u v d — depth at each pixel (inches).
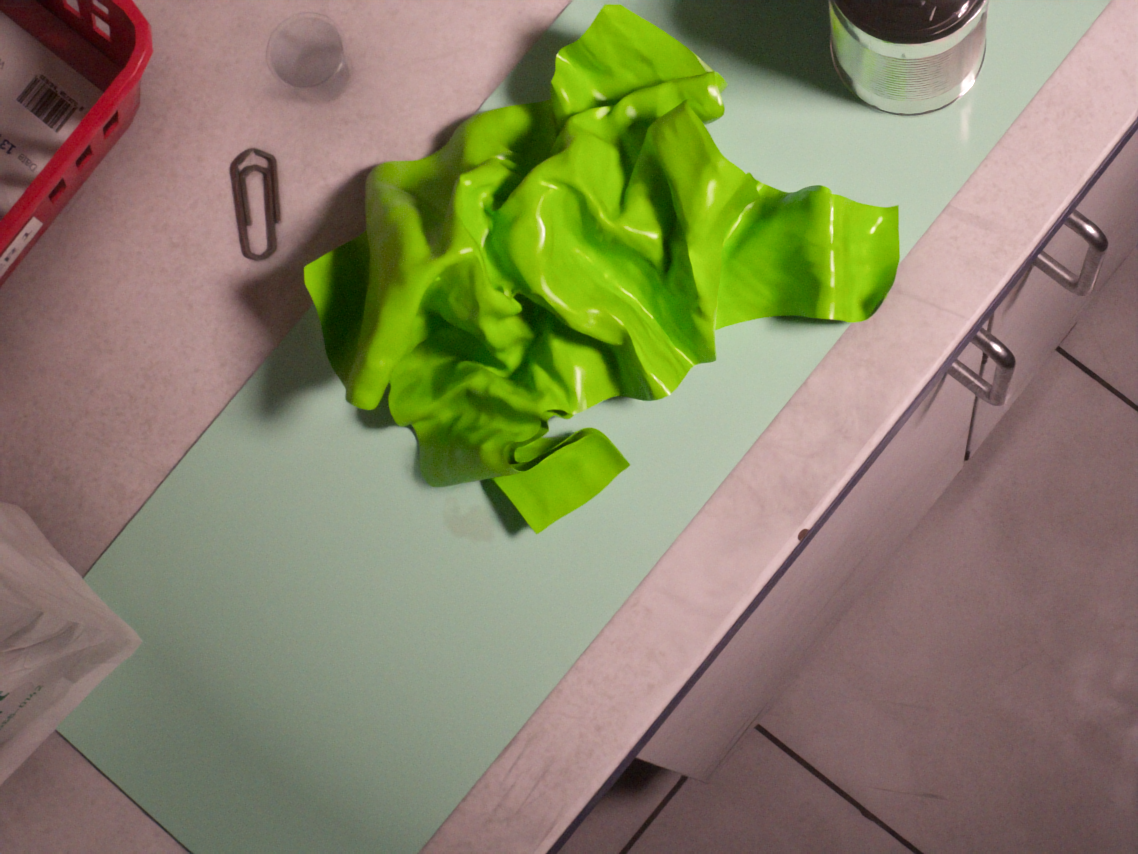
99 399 45.21
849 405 44.85
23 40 47.16
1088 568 78.83
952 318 45.29
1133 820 76.37
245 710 43.36
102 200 46.38
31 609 38.05
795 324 45.26
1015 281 46.12
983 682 77.83
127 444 44.94
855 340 45.21
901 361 45.07
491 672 43.49
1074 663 77.93
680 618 43.77
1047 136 46.27
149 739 43.23
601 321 43.41
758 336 45.21
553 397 43.75
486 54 47.05
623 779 77.18
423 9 47.36
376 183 45.13
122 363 45.41
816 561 56.88
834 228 44.19
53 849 42.71
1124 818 76.40
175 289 45.82
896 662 78.10
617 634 43.71
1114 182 58.89
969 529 79.32
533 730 43.22
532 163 45.55
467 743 43.11
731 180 43.23
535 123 46.30
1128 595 78.53
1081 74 46.62
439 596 43.92
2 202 46.21
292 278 45.83
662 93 44.99
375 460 44.69
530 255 43.00
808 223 44.34
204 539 44.32
